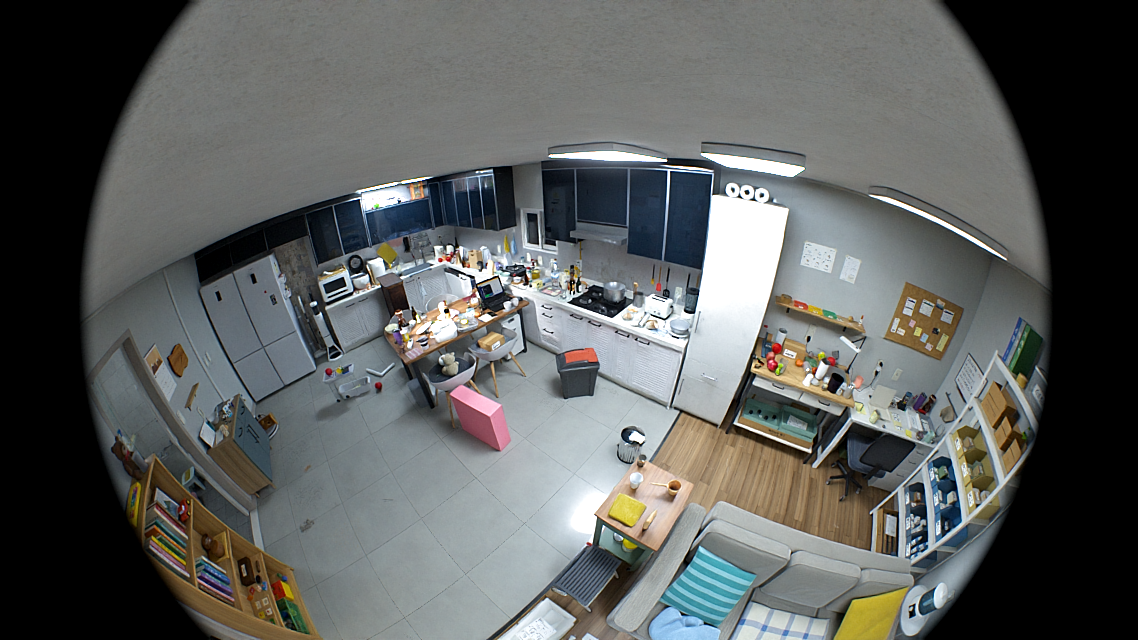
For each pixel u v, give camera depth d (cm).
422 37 14.9
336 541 125.4
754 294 175.9
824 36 8.4
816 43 9.9
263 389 242.7
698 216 201.4
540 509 181.1
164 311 72.8
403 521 158.8
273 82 10.4
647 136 89.2
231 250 192.0
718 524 98.4
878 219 122.1
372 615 82.4
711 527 98.7
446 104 37.5
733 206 163.7
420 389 266.1
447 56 20.0
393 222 391.9
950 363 85.3
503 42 19.1
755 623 58.9
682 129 67.6
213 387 137.2
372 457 209.1
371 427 242.1
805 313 192.9
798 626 46.0
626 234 252.0
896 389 136.1
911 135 13.9
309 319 339.4
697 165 184.9
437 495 185.5
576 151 124.0
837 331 174.7
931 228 85.3
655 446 229.5
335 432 227.2
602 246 314.8
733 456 206.4
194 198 20.7
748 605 71.5
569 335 322.9
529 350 371.9
